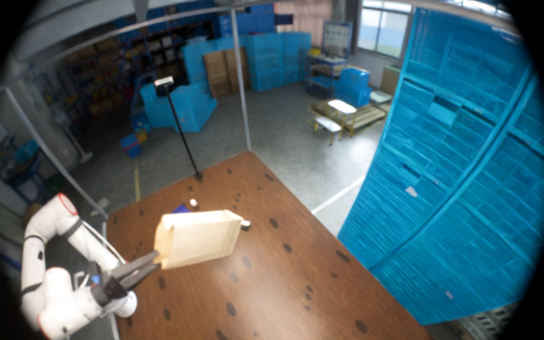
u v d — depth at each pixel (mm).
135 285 389
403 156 800
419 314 964
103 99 4570
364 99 3460
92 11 1798
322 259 902
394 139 890
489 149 439
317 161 2605
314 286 805
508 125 352
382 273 1243
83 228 560
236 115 3670
